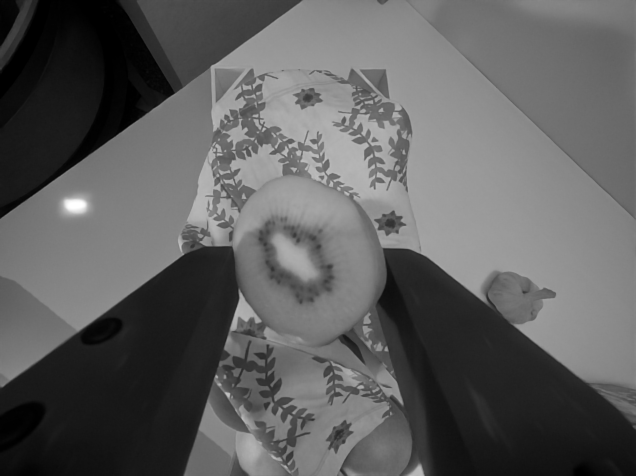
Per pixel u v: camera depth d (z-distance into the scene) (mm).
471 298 81
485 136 403
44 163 824
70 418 50
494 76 410
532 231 387
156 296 77
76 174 332
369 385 186
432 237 369
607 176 395
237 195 228
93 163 336
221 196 226
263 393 170
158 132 351
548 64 354
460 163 392
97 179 334
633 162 362
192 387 67
